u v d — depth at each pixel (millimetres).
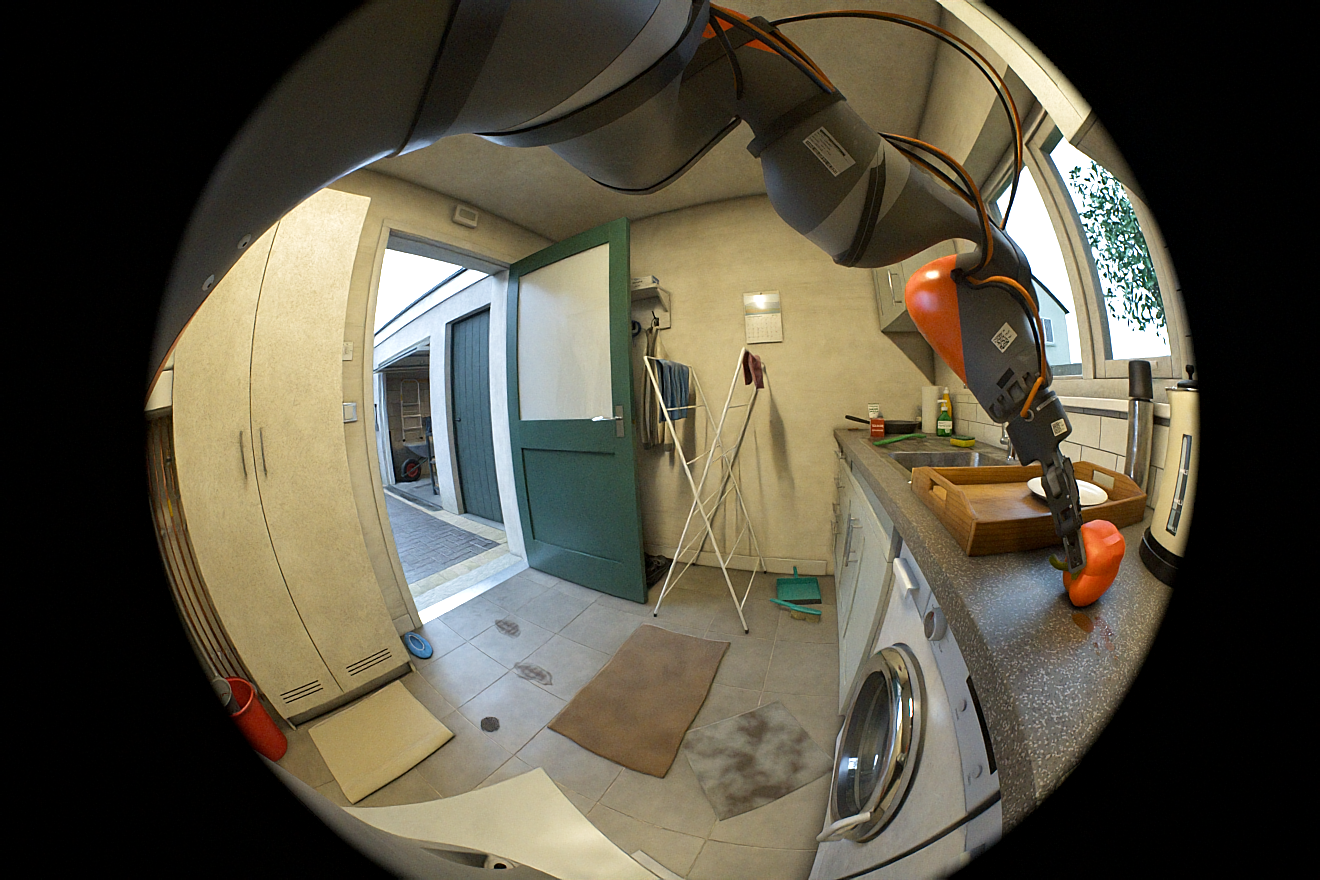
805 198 206
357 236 678
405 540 2179
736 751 678
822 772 516
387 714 546
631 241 2050
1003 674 92
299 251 459
